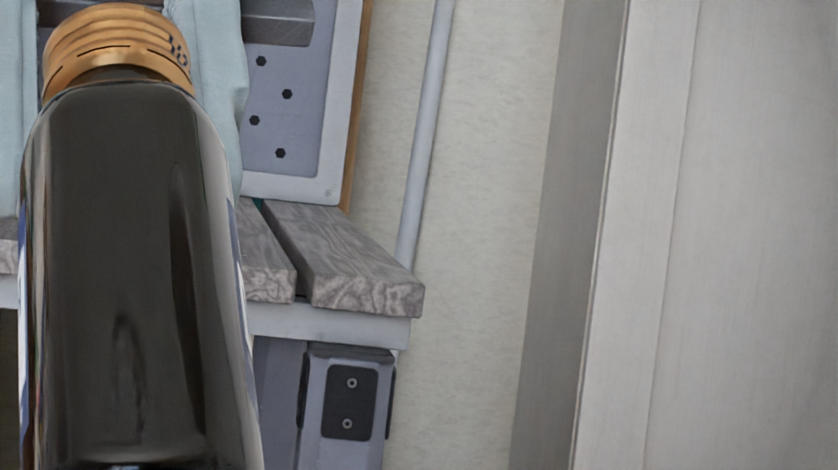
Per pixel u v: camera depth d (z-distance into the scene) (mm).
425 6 2553
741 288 1973
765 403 1979
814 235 1968
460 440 2582
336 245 1470
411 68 2557
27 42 474
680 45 1954
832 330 1973
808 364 1975
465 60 2555
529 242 2565
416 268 2571
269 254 1347
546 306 2344
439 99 2559
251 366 384
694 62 1962
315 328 1310
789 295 1972
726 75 1962
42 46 1842
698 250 1972
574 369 2038
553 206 2390
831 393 1976
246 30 536
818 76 1959
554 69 2552
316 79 1856
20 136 451
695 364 1978
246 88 476
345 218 1738
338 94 1855
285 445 1833
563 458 2044
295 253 1431
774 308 1973
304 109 1858
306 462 1294
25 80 465
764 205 1968
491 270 2569
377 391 1289
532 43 2551
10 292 1299
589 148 2119
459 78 2556
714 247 1971
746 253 1971
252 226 1550
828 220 1967
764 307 1973
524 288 2569
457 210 2566
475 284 2570
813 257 1969
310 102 1857
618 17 2010
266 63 1853
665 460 1985
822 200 1966
